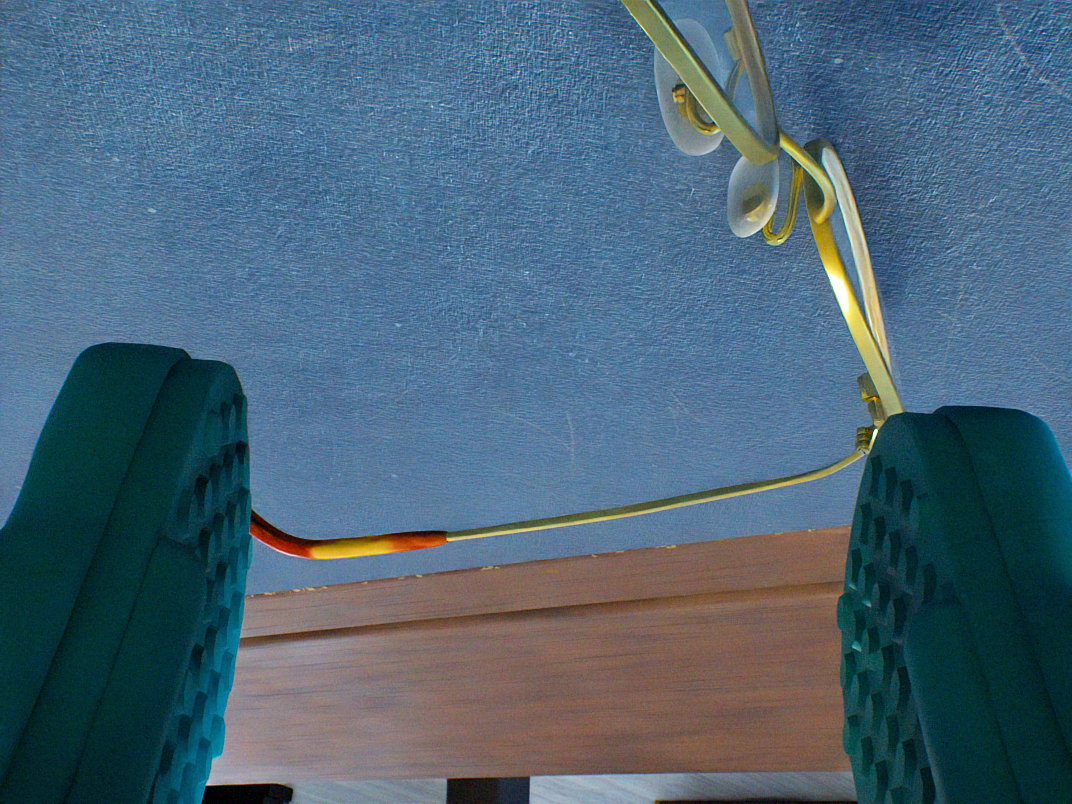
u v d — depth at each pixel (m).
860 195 0.189
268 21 0.170
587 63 0.171
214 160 0.198
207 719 0.110
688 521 0.298
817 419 0.249
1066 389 0.230
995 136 0.175
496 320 0.229
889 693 0.110
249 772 0.597
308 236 0.213
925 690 0.091
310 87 0.181
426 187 0.198
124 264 0.226
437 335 0.236
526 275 0.216
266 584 0.367
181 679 0.090
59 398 0.106
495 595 0.355
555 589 0.345
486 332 0.233
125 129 0.193
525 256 0.211
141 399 0.104
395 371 0.250
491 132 0.185
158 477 0.099
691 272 0.210
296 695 0.469
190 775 0.107
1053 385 0.229
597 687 0.421
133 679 0.086
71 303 0.240
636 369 0.239
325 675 0.442
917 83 0.168
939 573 0.099
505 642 0.390
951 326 0.216
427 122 0.185
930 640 0.093
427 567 0.342
